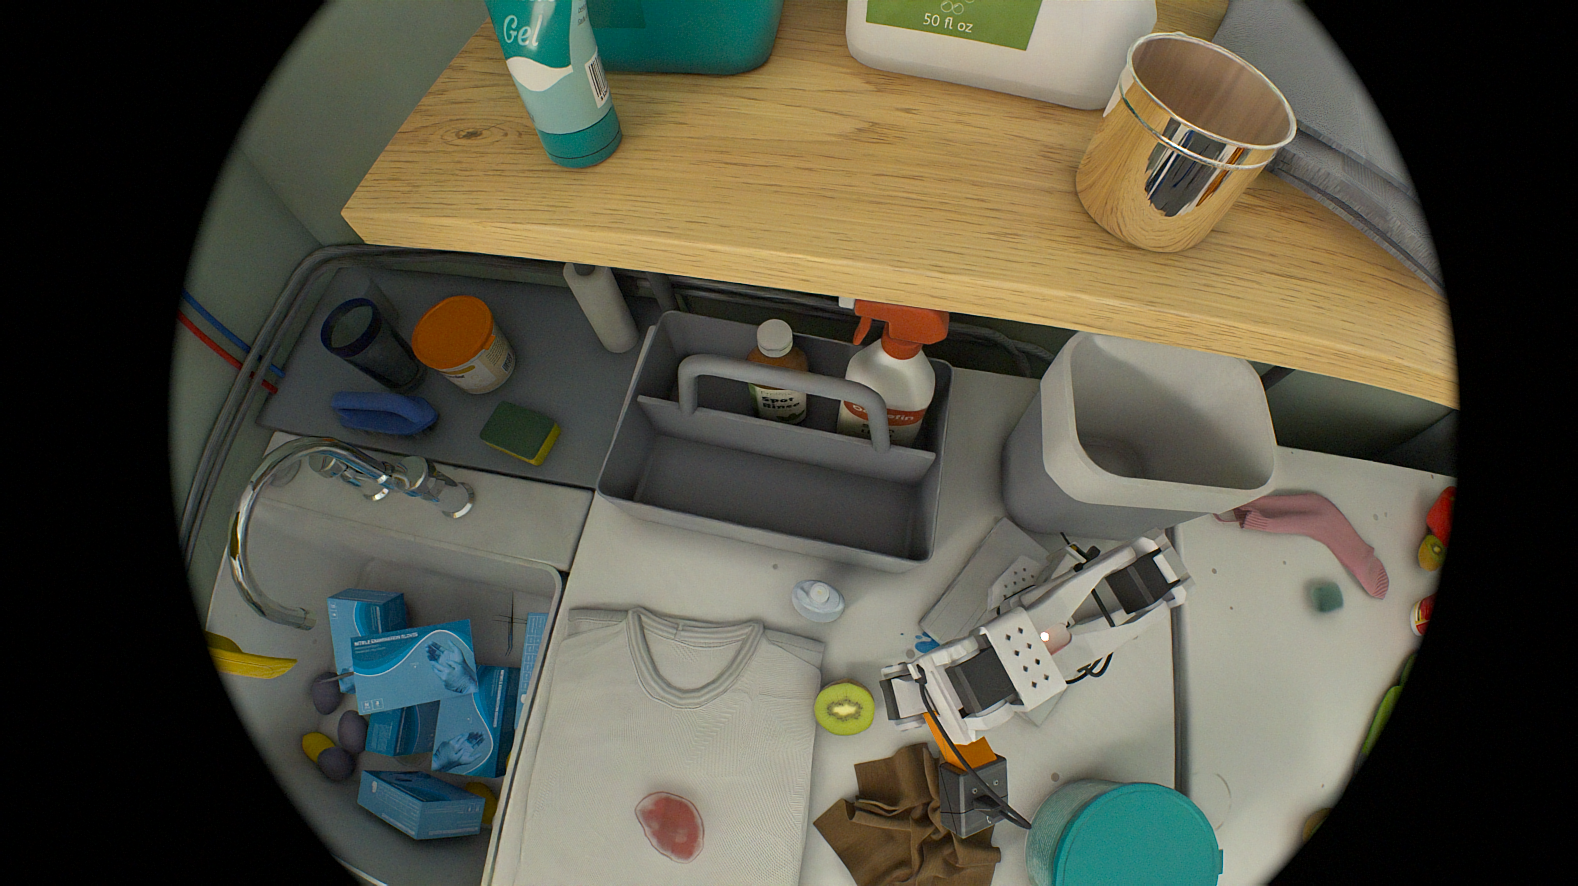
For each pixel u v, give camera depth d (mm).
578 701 542
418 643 813
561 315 892
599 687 551
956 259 243
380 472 672
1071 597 349
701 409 592
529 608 994
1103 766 536
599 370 850
